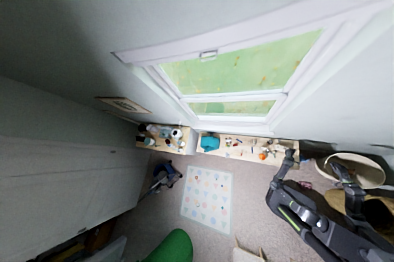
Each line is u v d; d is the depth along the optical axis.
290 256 1.723
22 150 1.357
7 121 1.248
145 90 0.899
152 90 0.877
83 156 1.771
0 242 1.340
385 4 0.359
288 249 1.742
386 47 0.417
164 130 1.891
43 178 1.467
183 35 0.441
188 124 1.683
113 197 2.196
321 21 0.391
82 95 1.301
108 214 2.164
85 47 0.611
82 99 1.440
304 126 1.065
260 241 1.845
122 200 2.368
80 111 1.648
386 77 0.518
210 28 0.404
